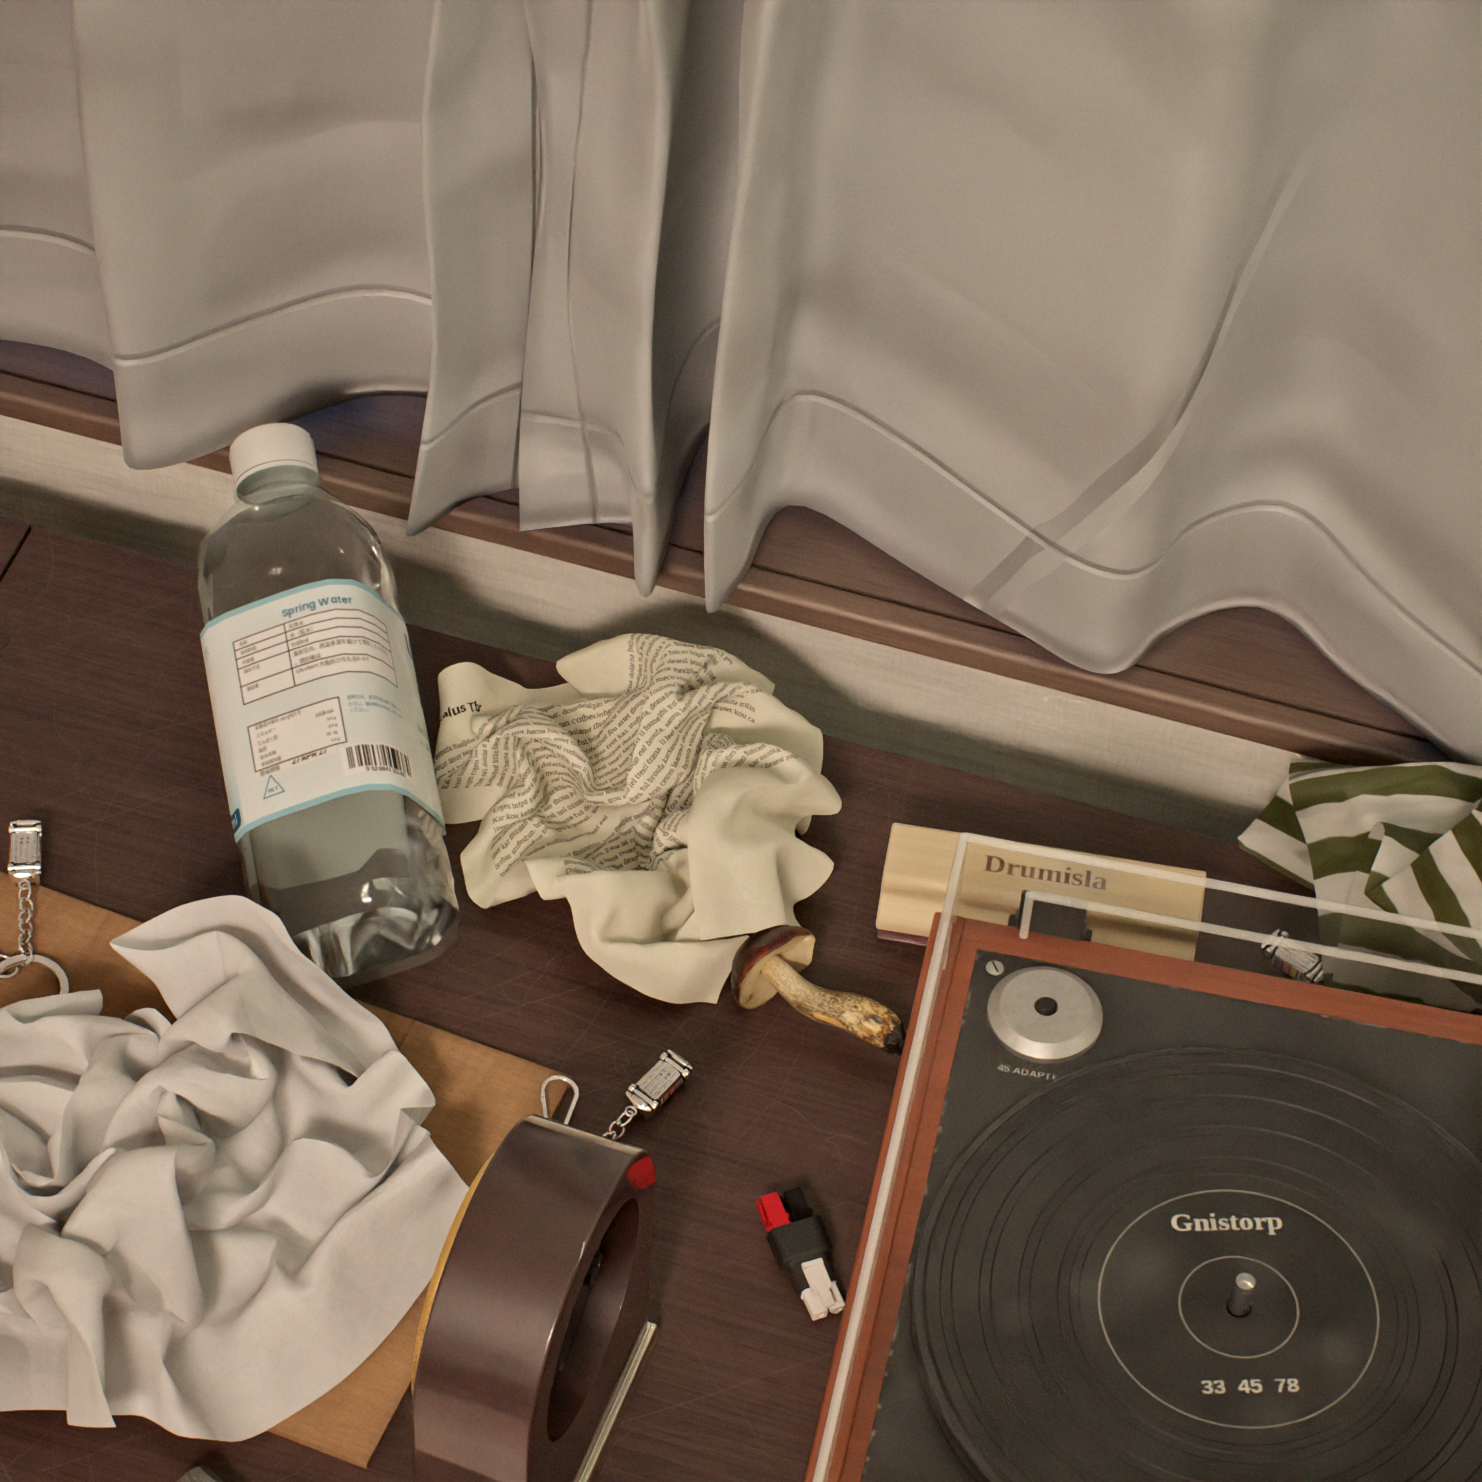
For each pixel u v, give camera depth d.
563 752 1.470
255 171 1.471
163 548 1.654
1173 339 1.374
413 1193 1.330
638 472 1.465
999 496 1.480
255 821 1.396
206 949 1.368
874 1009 1.413
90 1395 1.271
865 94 1.396
